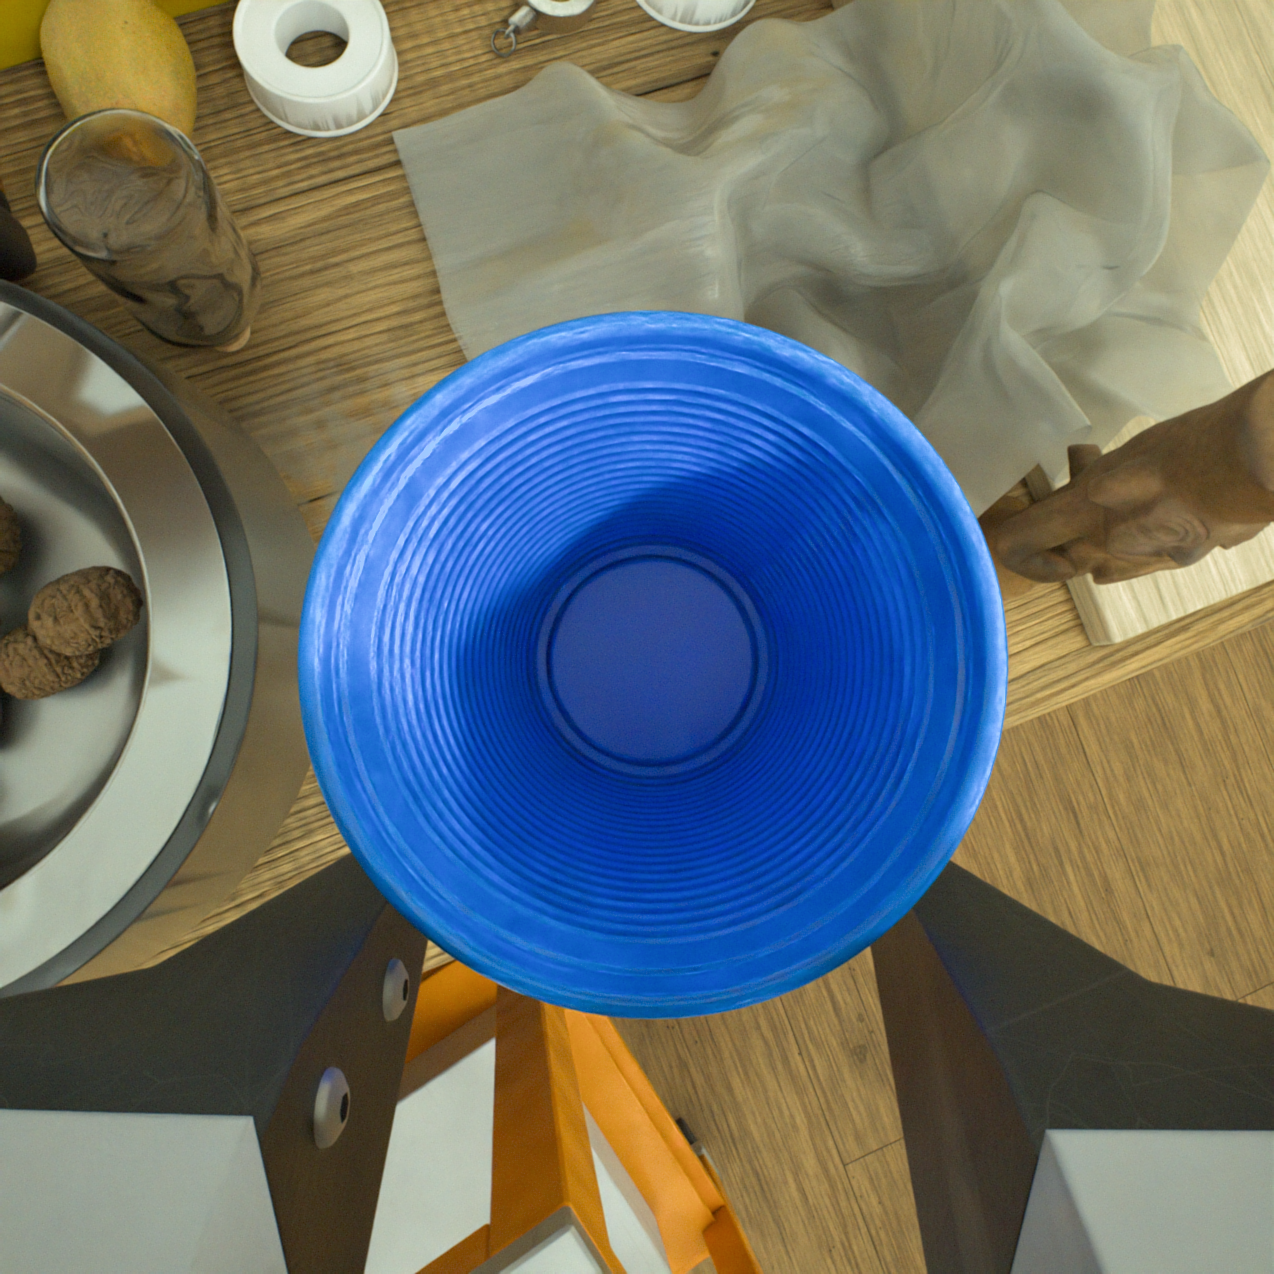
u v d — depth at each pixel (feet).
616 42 1.205
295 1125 0.250
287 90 1.090
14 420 0.892
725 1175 3.799
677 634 0.601
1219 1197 0.206
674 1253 3.058
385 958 0.335
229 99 1.143
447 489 0.379
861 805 0.383
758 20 1.230
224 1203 0.209
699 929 0.369
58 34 0.981
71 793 0.953
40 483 0.972
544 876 0.402
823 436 0.364
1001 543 0.960
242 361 1.119
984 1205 0.259
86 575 0.861
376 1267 2.643
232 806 0.859
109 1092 0.239
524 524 0.476
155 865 0.813
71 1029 0.259
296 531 1.004
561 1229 1.077
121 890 0.803
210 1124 0.222
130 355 0.846
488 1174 2.697
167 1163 0.213
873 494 0.365
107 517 0.970
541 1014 1.838
